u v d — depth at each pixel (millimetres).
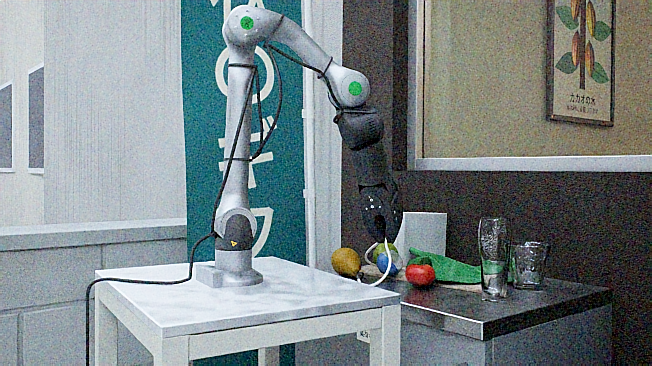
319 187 1889
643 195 1109
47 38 4584
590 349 1098
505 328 922
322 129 1875
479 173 1402
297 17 1602
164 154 2843
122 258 1578
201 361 1432
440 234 1432
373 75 1689
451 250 1469
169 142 2797
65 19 4186
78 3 3938
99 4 3597
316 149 1900
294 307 844
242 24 997
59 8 4309
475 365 905
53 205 4463
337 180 1817
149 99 2986
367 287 991
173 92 2759
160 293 932
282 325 829
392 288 1133
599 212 1175
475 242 1412
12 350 1412
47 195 4603
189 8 1398
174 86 2750
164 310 820
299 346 1266
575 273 1215
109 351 1120
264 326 815
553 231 1253
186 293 933
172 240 1668
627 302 1133
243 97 1017
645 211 1107
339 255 1240
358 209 1742
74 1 4011
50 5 4509
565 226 1232
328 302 877
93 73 3694
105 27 3512
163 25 2846
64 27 4207
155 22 2922
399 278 1216
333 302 877
